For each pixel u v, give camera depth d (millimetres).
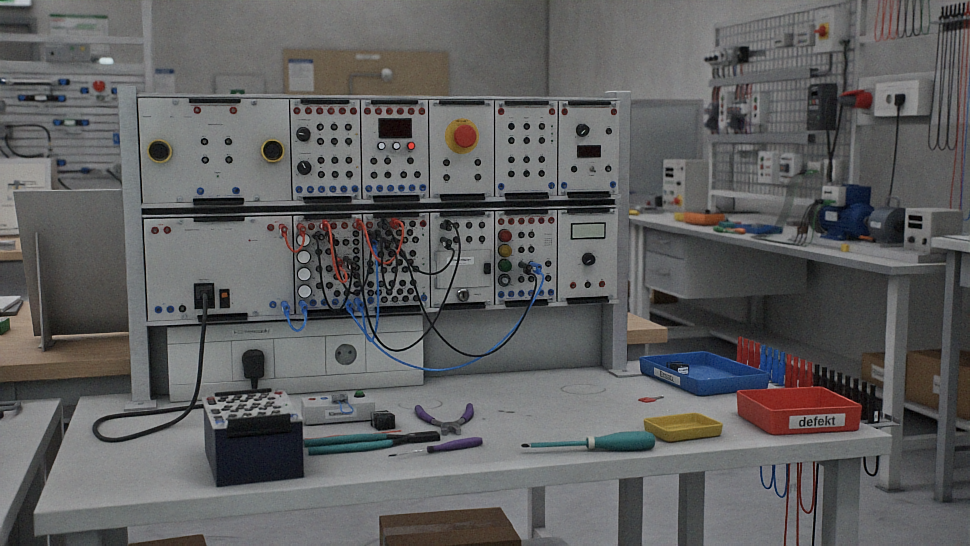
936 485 3672
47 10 8326
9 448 1555
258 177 1786
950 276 3563
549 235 1937
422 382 1928
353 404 1678
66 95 6705
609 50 8093
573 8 8800
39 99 6598
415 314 1912
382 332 1897
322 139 1805
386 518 2551
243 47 8747
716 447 1546
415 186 1860
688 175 5934
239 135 1770
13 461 1494
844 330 5318
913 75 4167
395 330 1902
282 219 1805
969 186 4442
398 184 1851
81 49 6627
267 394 1532
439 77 9193
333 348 1876
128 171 1759
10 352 1942
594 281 1972
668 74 7127
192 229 1768
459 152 1873
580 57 8686
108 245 1980
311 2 8847
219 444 1372
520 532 3377
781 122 5081
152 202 1746
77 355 1912
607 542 3293
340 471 1440
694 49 6754
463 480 1433
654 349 6227
